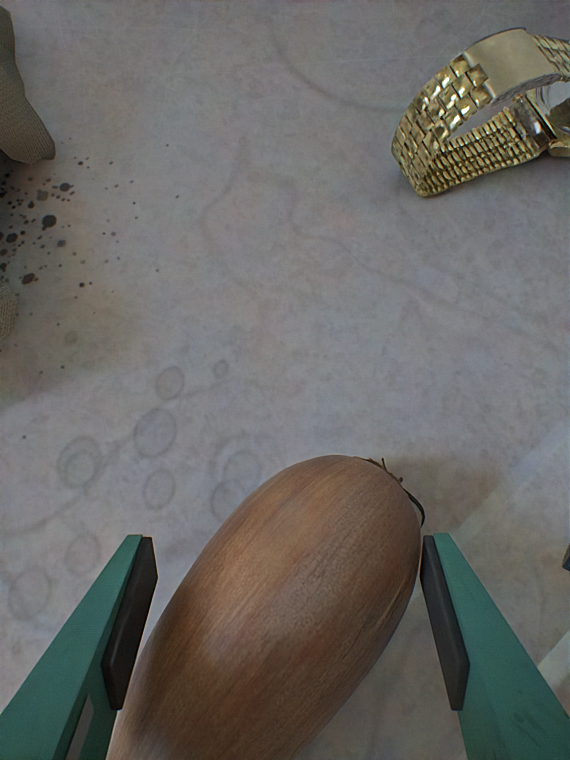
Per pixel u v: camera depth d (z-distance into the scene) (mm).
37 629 148
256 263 177
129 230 180
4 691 144
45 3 204
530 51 152
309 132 191
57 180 184
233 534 122
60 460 160
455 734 143
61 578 151
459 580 113
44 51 198
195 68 197
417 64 200
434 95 157
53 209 181
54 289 174
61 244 177
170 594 151
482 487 160
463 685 101
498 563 155
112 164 186
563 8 209
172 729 108
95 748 97
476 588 111
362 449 162
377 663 147
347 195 185
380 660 148
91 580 151
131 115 191
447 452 163
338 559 114
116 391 165
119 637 105
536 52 152
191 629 114
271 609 110
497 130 191
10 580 151
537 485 161
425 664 148
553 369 170
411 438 164
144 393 165
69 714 87
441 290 176
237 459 161
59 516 156
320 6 206
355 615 113
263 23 203
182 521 156
